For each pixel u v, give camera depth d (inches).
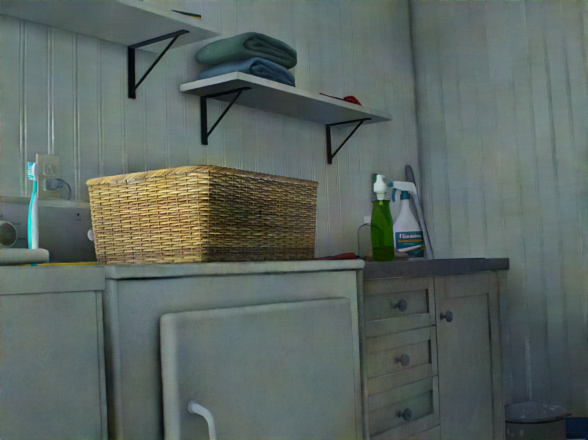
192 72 92.99
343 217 117.40
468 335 96.03
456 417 91.77
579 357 121.82
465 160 134.43
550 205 125.49
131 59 84.83
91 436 41.40
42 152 74.82
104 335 43.83
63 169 76.73
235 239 55.89
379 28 131.20
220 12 97.96
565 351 123.18
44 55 75.72
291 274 57.86
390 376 79.21
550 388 124.35
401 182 102.78
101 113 81.19
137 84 84.00
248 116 100.96
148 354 45.89
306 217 64.27
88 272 42.21
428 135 138.67
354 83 123.06
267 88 91.04
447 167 136.36
